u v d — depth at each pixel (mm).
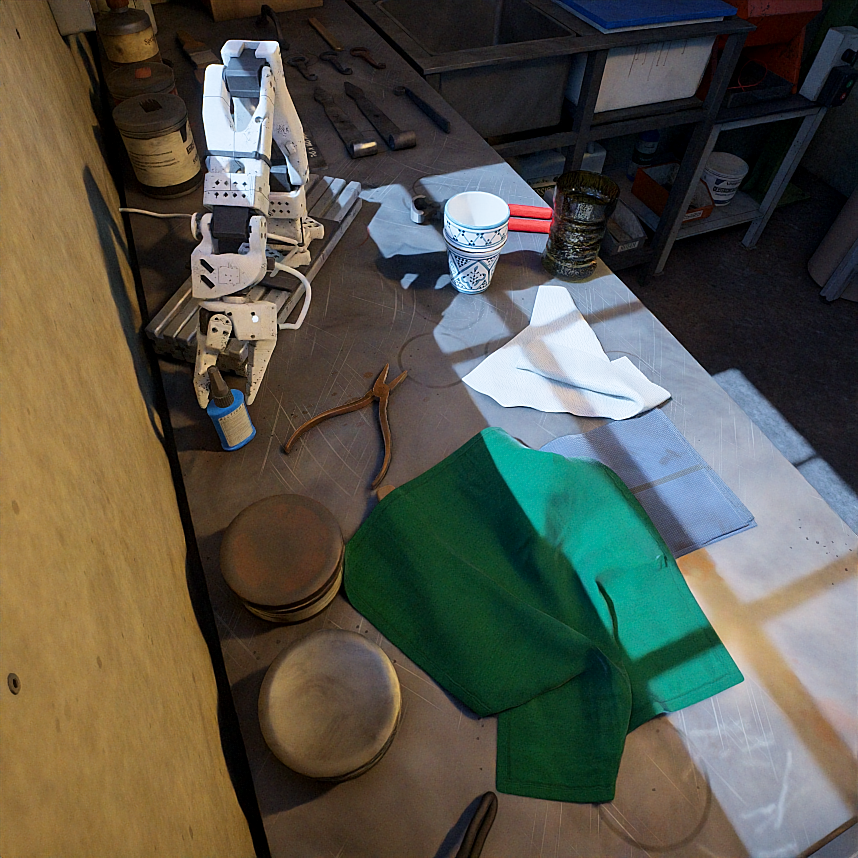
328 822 416
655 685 476
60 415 320
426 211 842
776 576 537
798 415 1820
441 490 579
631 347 713
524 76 1399
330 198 818
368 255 808
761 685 479
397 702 417
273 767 436
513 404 646
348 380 670
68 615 246
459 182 925
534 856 406
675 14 1422
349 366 683
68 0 759
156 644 358
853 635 504
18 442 253
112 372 484
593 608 507
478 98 1397
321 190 830
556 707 466
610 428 630
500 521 547
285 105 557
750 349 1991
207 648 498
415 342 709
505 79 1386
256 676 476
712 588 530
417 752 445
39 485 261
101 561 310
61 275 416
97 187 717
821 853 383
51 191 463
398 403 652
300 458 605
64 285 416
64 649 231
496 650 478
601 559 520
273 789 428
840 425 1800
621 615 512
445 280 779
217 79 506
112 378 477
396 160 961
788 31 1739
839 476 1685
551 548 525
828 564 545
